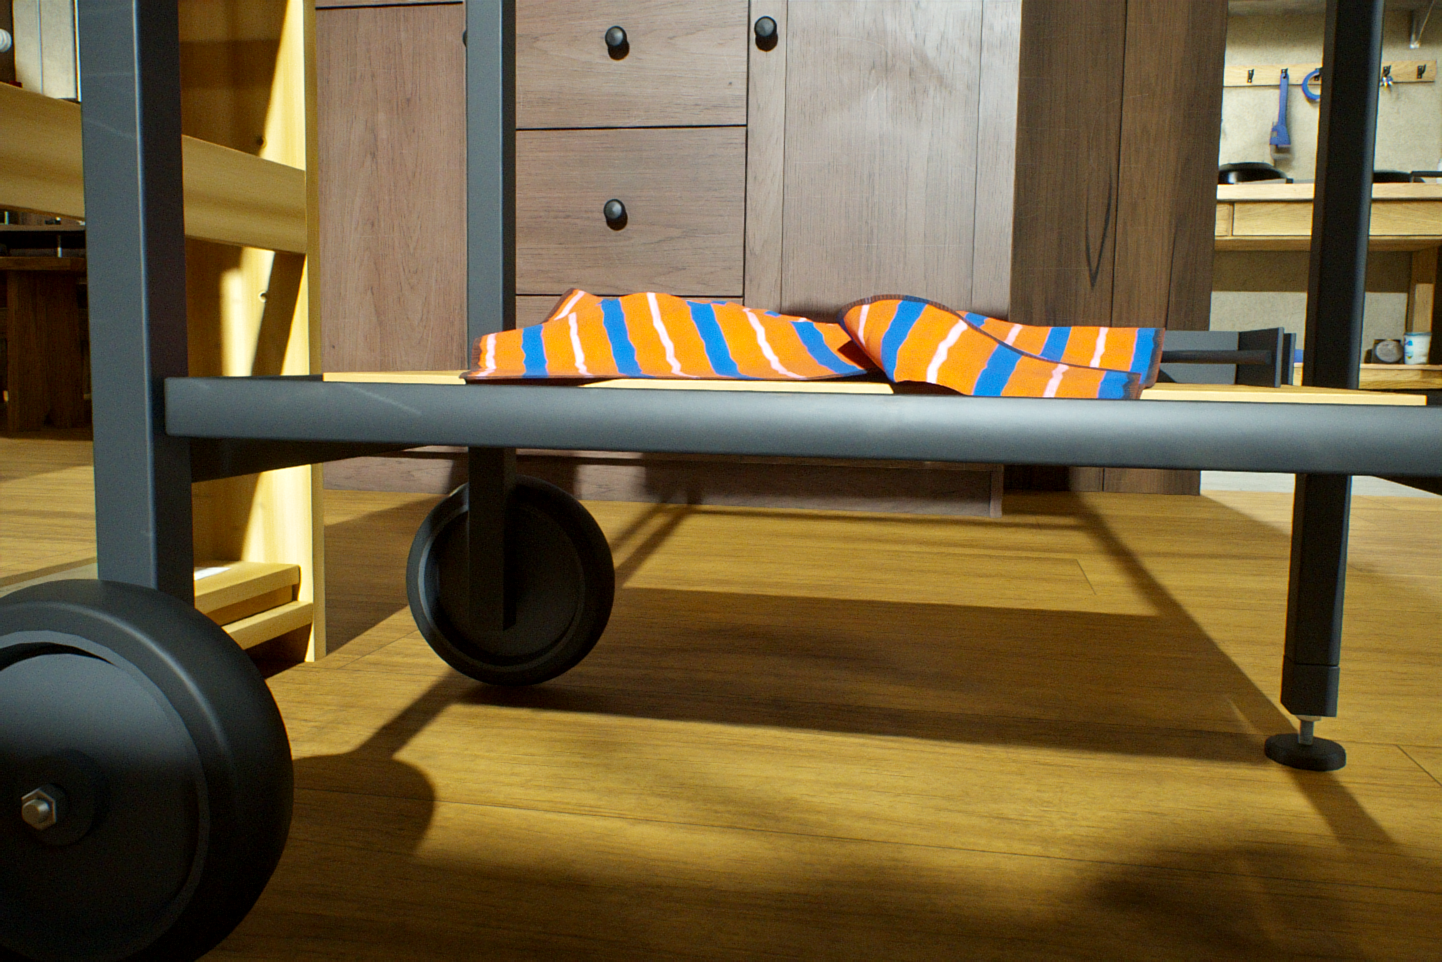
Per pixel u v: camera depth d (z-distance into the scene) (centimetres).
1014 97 174.5
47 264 317.9
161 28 44.6
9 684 43.6
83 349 612.4
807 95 180.9
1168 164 214.2
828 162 181.3
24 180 61.8
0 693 43.7
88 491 196.1
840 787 66.6
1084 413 38.6
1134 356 56.0
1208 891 54.3
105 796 42.6
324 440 43.8
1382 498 219.5
